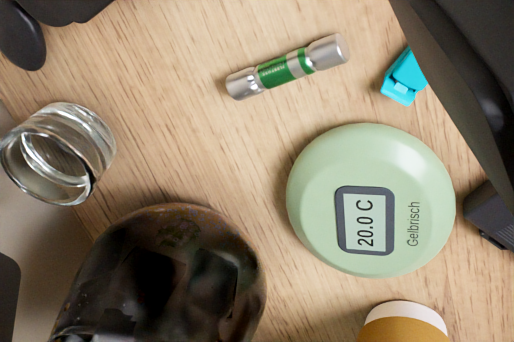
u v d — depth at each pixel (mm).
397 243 274
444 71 60
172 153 301
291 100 263
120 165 316
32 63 277
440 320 320
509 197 64
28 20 263
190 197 318
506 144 51
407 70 230
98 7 221
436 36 54
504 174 57
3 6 261
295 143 278
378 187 255
